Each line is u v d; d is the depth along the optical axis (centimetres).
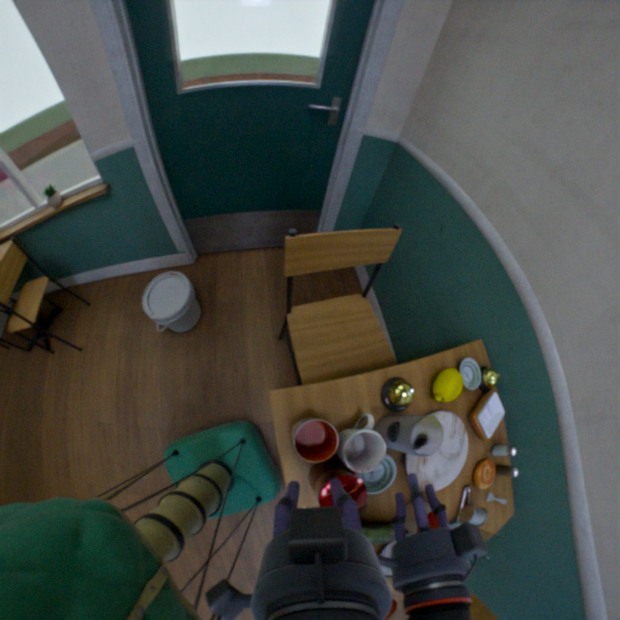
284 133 79.7
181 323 105.9
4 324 73.2
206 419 95.6
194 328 118.0
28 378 67.6
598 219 15.2
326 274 150.0
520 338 42.3
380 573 5.1
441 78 40.7
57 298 104.2
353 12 27.6
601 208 13.8
